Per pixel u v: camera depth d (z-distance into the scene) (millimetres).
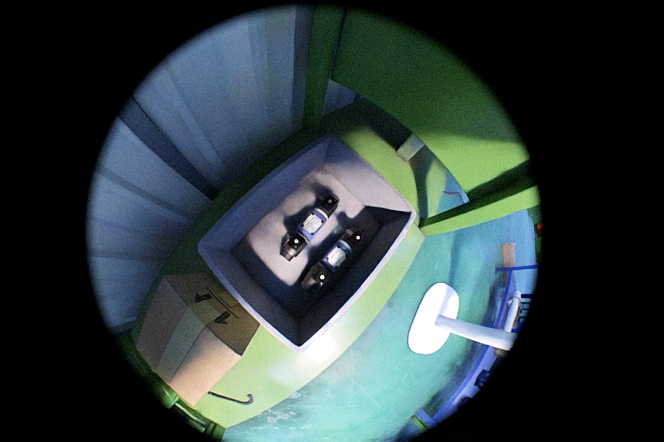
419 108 219
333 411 439
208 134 288
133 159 144
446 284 642
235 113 301
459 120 165
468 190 260
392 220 392
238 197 423
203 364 171
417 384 499
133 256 254
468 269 684
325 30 134
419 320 570
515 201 123
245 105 304
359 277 301
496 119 90
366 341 548
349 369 511
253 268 381
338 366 511
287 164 295
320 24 121
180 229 427
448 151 243
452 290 621
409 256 447
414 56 120
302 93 412
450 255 680
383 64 180
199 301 235
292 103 424
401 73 175
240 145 419
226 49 125
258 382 314
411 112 243
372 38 130
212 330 196
